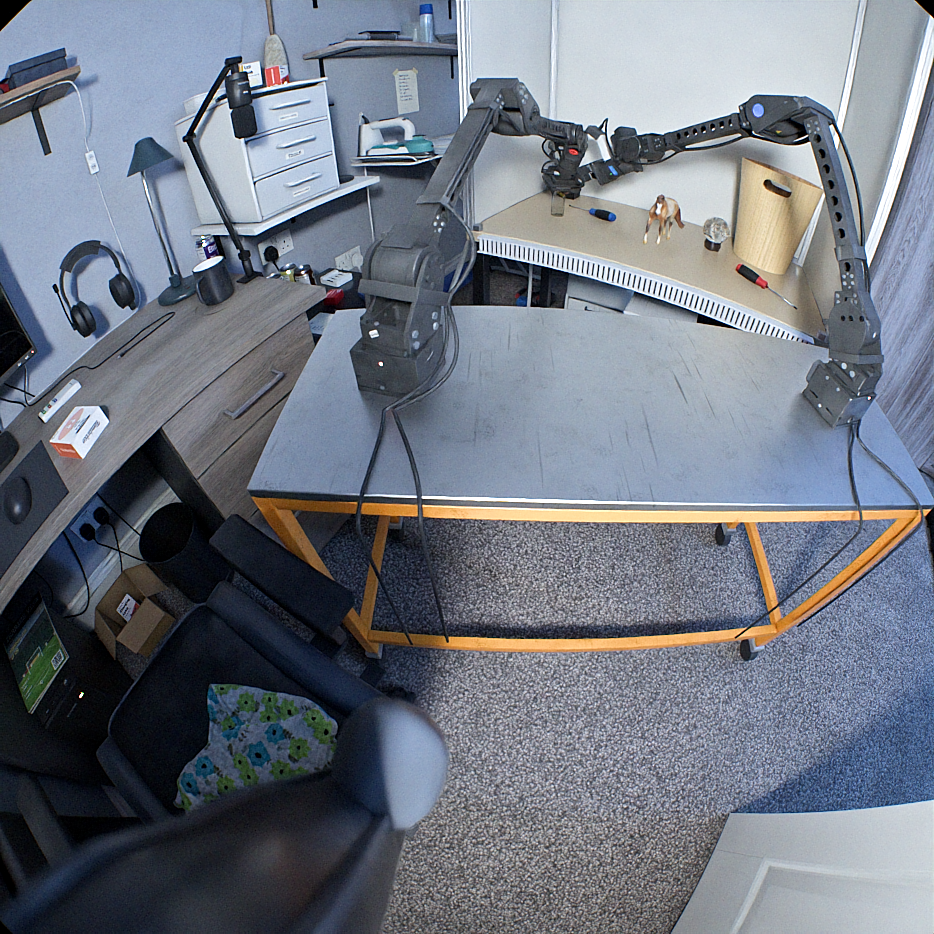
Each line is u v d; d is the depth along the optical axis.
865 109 0.460
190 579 1.037
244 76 0.474
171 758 0.469
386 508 0.486
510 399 0.557
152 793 0.424
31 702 0.542
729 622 1.075
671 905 0.591
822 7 0.386
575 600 1.156
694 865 0.654
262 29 0.694
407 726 0.156
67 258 0.567
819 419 0.537
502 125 0.559
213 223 0.920
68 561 0.924
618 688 0.990
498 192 1.066
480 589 1.188
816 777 0.729
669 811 0.763
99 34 0.350
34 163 0.430
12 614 0.733
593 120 1.062
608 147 0.863
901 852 0.214
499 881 0.686
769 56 0.603
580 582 1.190
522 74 0.862
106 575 1.065
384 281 0.483
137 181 0.712
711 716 0.910
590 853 0.719
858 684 0.873
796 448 0.498
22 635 0.643
